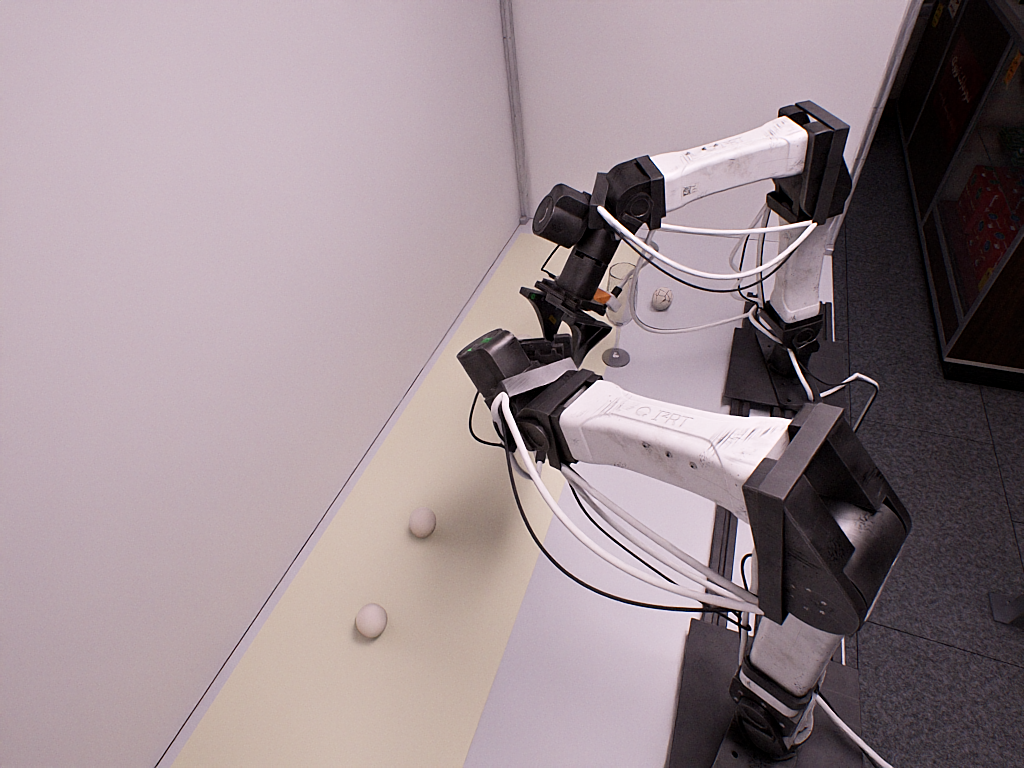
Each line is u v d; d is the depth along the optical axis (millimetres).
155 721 678
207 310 638
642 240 739
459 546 861
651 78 1194
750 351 1045
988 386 1923
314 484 888
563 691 703
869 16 995
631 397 466
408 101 933
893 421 1861
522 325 1225
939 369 2000
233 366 689
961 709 1276
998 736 1234
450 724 690
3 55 423
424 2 922
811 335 893
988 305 1722
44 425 499
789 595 368
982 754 1215
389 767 664
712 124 1215
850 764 592
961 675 1324
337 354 881
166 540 644
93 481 550
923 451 1767
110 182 513
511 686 714
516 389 528
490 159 1281
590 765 646
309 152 741
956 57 2448
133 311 556
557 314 838
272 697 734
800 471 329
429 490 941
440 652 752
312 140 742
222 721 719
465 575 826
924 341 2105
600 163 1370
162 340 592
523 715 689
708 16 1080
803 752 604
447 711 700
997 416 1832
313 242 781
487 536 868
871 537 352
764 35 1069
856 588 335
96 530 563
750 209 1318
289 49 678
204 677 741
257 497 772
